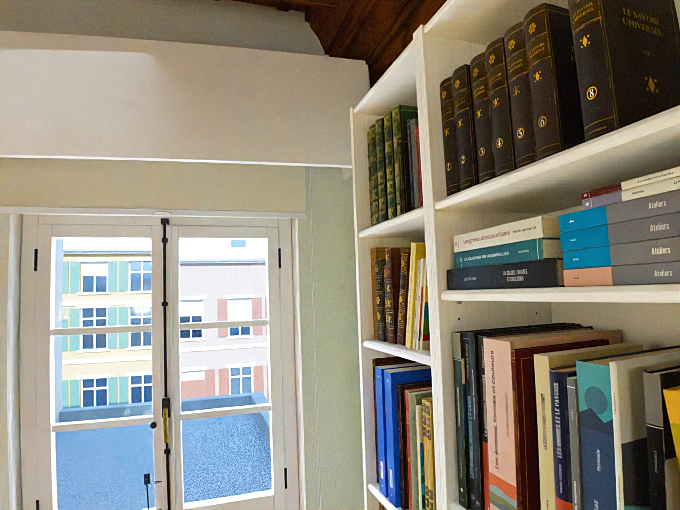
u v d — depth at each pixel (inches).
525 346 24.65
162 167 60.73
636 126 16.39
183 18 64.30
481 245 27.11
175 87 51.67
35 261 56.97
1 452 51.66
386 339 42.80
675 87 19.99
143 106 50.05
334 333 67.40
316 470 64.45
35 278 57.56
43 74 47.97
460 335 29.12
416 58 33.23
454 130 30.39
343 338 67.79
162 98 50.90
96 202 57.52
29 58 48.01
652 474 16.30
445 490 29.45
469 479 28.20
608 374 18.44
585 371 19.61
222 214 62.54
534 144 23.49
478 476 26.95
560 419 20.81
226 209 63.11
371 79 64.21
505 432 24.55
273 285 67.71
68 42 49.69
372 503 43.80
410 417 36.62
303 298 66.33
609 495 18.16
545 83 22.36
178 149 50.12
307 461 64.15
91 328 59.15
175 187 61.07
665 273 15.88
